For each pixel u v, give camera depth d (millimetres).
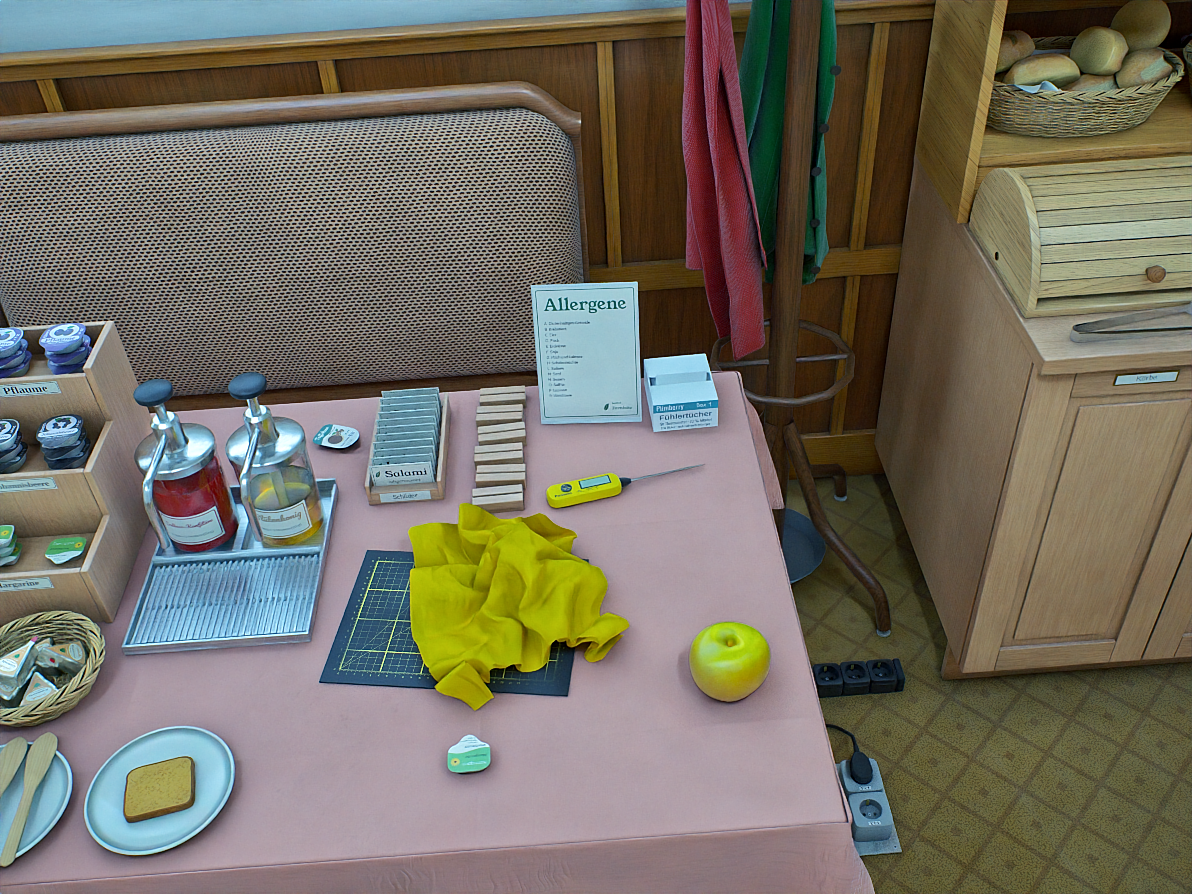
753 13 1784
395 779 1239
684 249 2285
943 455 2116
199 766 1255
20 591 1389
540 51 2009
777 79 1822
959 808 2007
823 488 2663
